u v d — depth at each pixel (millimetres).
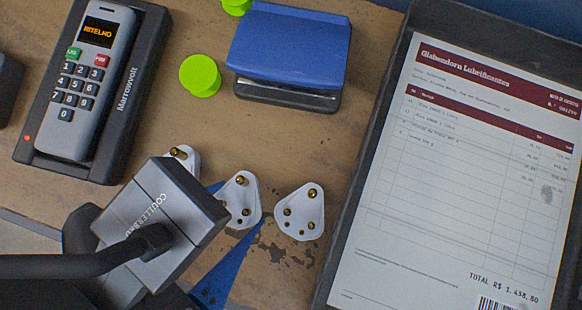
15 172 369
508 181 371
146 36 364
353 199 366
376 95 391
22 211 362
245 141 379
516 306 350
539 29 356
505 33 355
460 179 371
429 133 379
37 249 1193
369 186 369
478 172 373
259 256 358
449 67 392
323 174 374
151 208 150
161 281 149
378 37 403
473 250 358
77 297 151
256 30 336
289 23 349
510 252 358
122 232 151
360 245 357
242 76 375
